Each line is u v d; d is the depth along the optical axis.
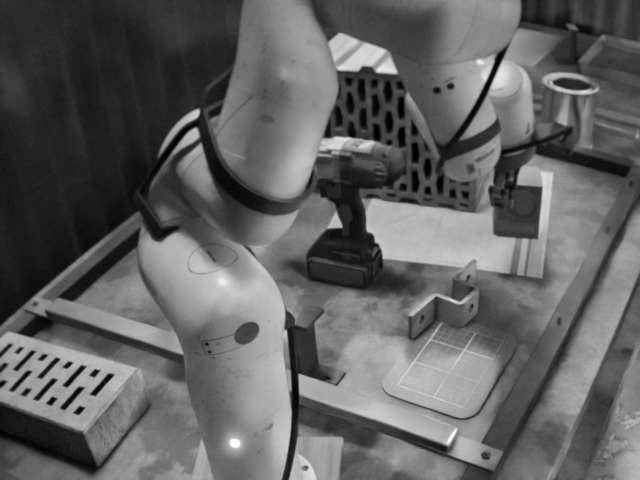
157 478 0.919
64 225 1.274
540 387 0.954
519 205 1.163
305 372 1.000
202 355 0.651
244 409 0.715
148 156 1.405
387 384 0.996
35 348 0.995
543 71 1.712
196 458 0.920
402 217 1.260
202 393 0.703
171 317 0.654
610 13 2.024
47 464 0.944
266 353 0.679
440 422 0.886
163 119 1.388
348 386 1.001
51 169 1.193
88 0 1.103
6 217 1.161
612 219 1.190
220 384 0.685
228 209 0.585
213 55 1.451
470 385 0.987
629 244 1.193
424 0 0.493
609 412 1.749
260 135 0.547
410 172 1.238
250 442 0.749
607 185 1.322
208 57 1.428
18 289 1.241
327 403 0.915
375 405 0.908
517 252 1.180
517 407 0.921
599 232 1.164
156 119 1.379
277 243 1.229
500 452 0.871
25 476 0.933
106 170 1.321
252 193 0.567
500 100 0.832
